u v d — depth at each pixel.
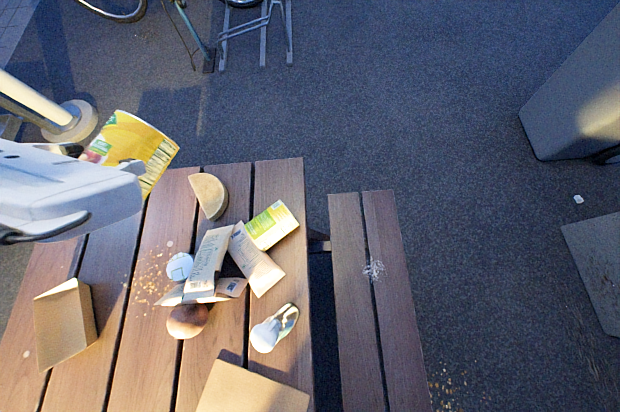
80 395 0.464
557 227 1.193
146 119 1.626
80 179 0.179
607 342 1.019
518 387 0.989
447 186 1.307
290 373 0.451
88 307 0.504
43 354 0.465
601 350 1.011
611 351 1.007
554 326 1.052
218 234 0.521
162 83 1.730
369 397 0.665
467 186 1.299
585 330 1.039
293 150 1.457
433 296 1.128
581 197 1.234
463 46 1.640
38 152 0.206
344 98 1.563
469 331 1.069
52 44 1.973
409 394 0.661
